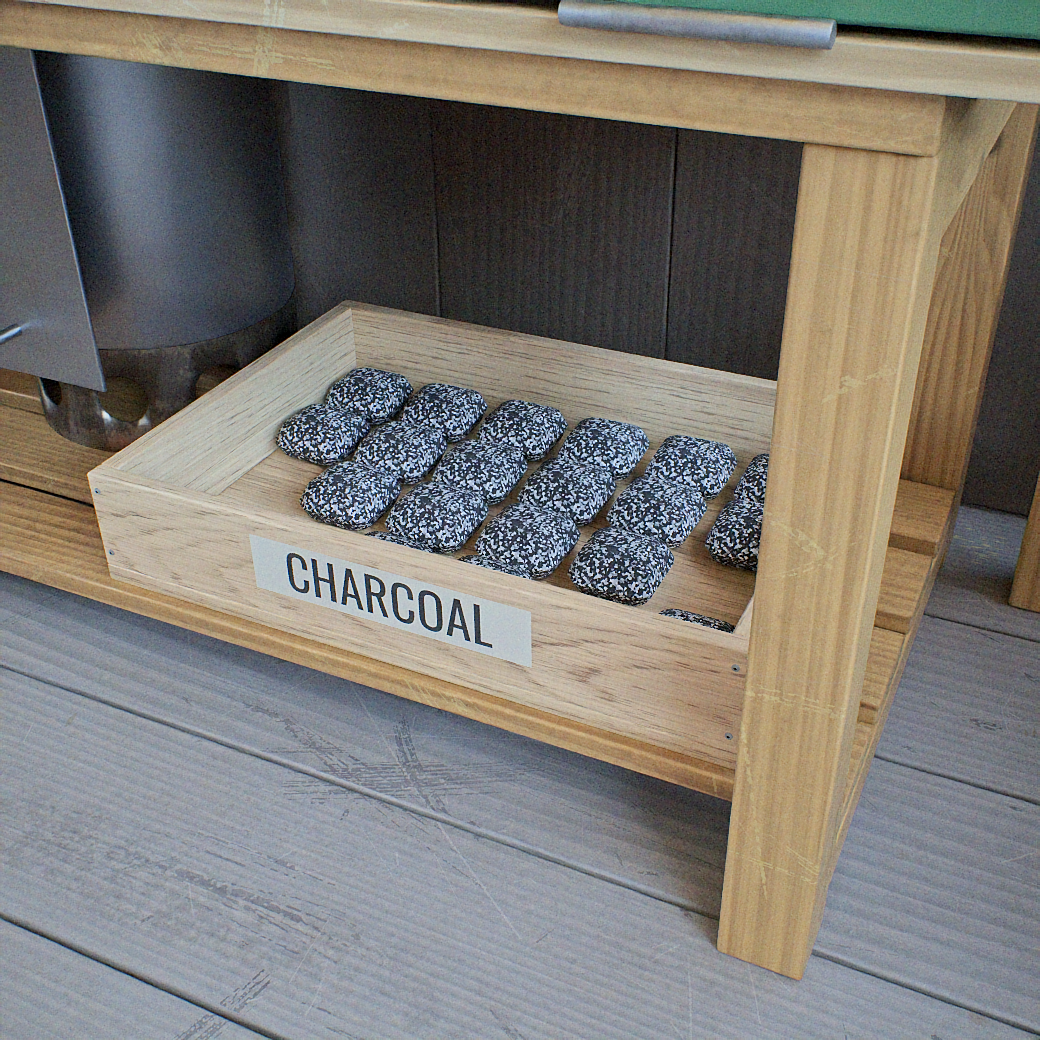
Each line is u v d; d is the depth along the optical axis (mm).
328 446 785
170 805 658
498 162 921
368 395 831
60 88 711
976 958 574
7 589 820
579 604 577
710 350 923
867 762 625
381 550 616
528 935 586
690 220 879
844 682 470
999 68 331
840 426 419
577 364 809
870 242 384
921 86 342
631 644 574
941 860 622
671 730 590
